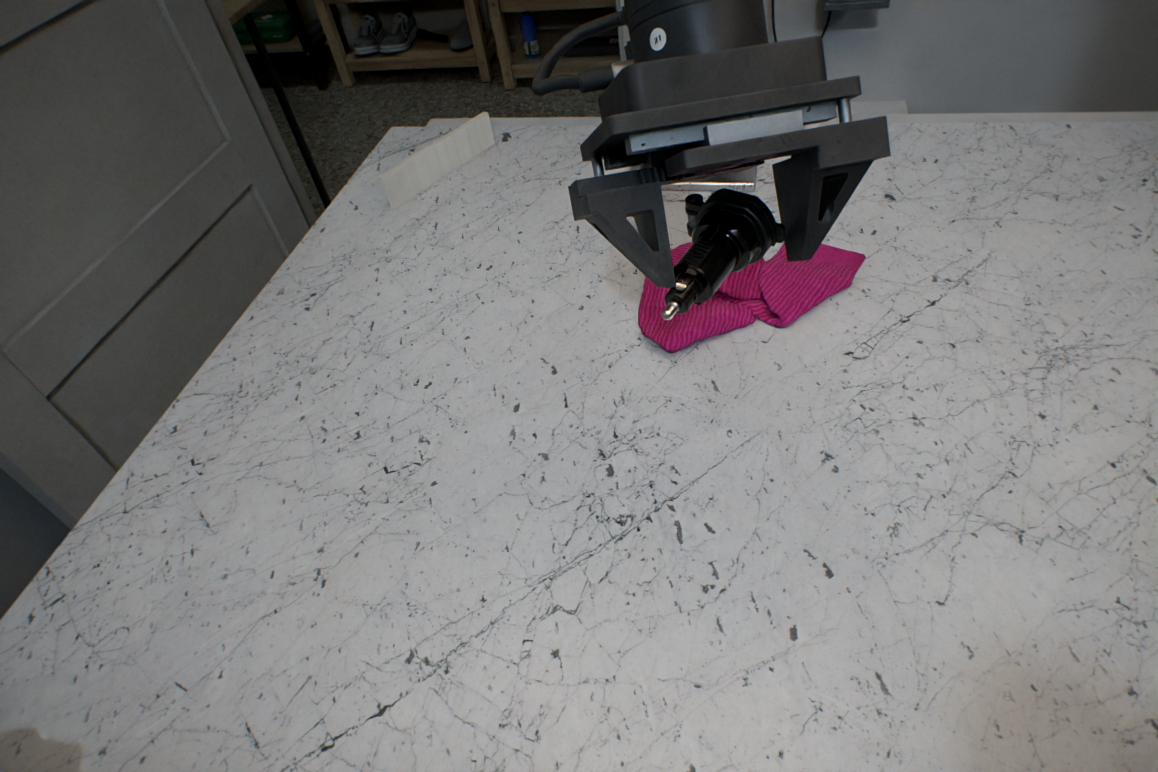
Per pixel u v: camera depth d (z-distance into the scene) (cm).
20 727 49.3
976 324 66.0
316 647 51.0
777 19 129.2
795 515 54.3
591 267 78.0
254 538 58.1
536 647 49.3
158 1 134.3
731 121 28.9
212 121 149.8
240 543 57.9
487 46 334.5
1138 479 53.3
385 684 48.7
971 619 47.5
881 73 132.9
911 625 47.6
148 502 61.8
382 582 54.1
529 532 55.7
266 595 54.4
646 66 28.1
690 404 63.0
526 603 51.7
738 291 69.9
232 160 154.2
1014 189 79.6
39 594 56.6
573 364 68.0
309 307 78.4
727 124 28.9
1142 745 41.5
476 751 45.1
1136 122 86.2
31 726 49.3
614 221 30.9
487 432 63.2
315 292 80.2
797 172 31.6
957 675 45.2
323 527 58.1
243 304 162.5
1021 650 45.8
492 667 48.7
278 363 72.5
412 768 44.8
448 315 74.9
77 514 124.8
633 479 58.1
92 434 128.1
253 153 160.2
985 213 77.2
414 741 45.9
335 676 49.4
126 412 134.6
